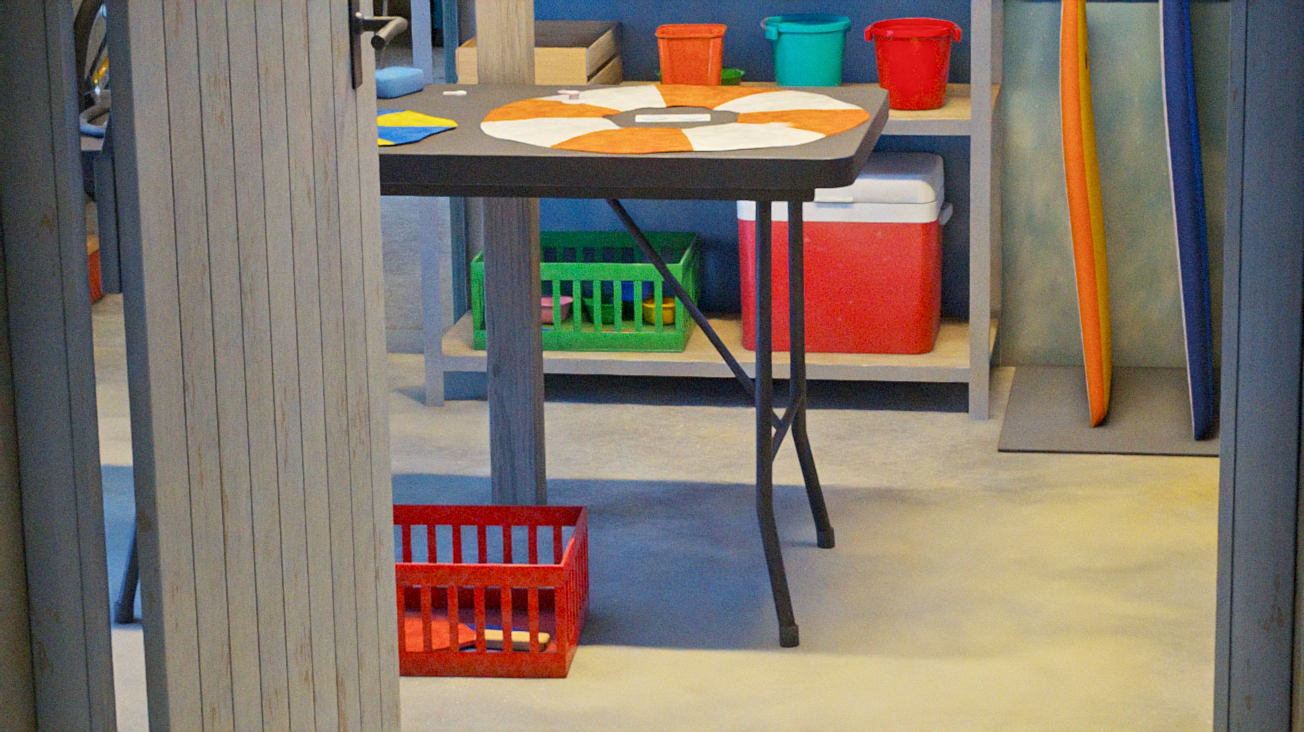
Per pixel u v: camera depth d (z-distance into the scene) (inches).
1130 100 244.56
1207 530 208.95
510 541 194.46
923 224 236.48
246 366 123.92
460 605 195.72
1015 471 223.02
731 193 182.67
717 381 248.47
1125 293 248.25
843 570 202.34
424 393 246.63
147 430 111.41
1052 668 184.06
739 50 248.46
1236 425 102.10
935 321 241.61
